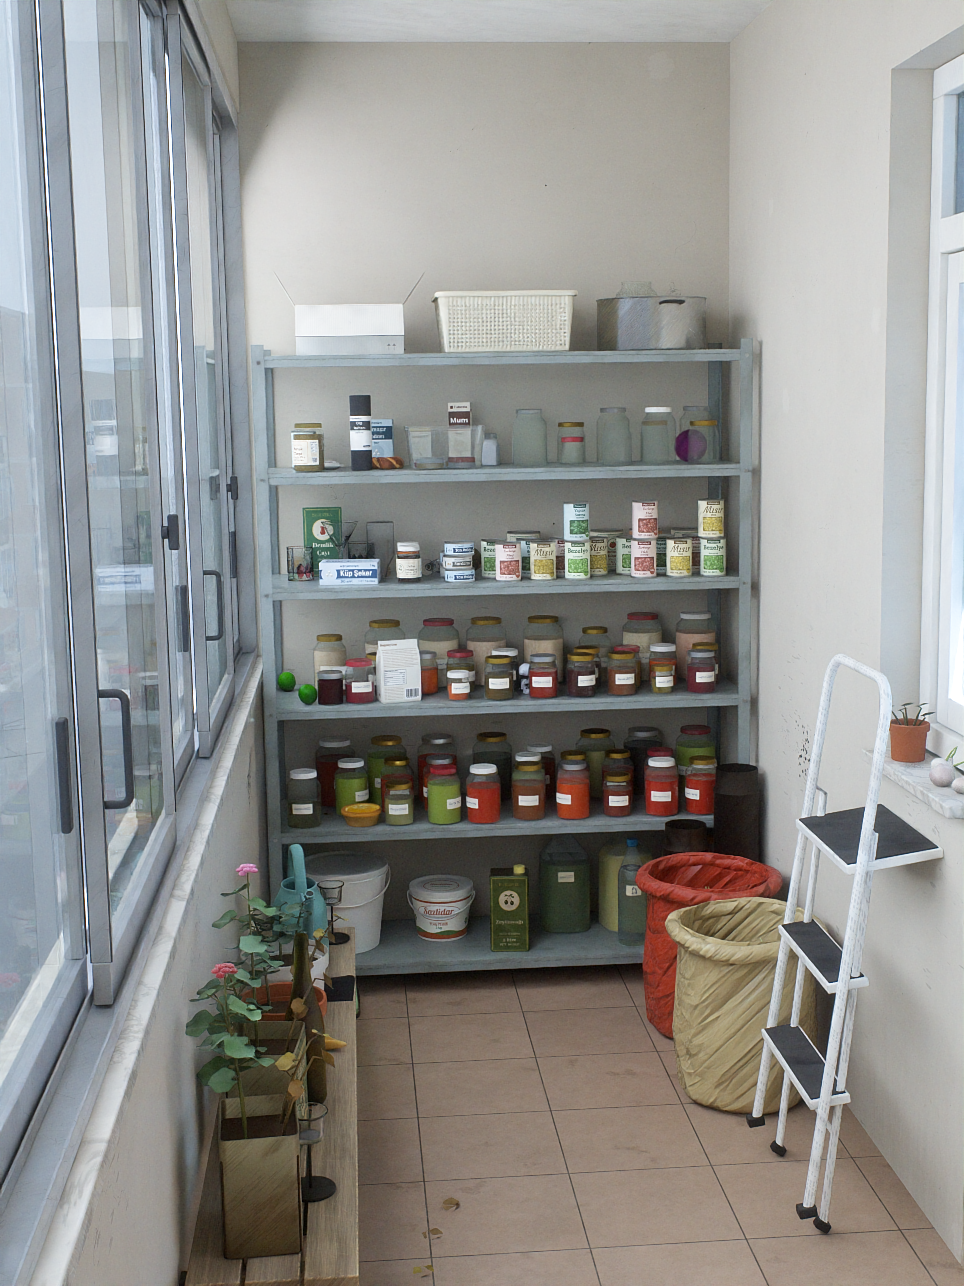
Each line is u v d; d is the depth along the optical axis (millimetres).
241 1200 2451
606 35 4768
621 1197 3555
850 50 3737
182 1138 2572
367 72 4808
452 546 4649
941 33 3170
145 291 2666
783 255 4357
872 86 3590
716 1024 3909
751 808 4656
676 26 4668
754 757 4836
